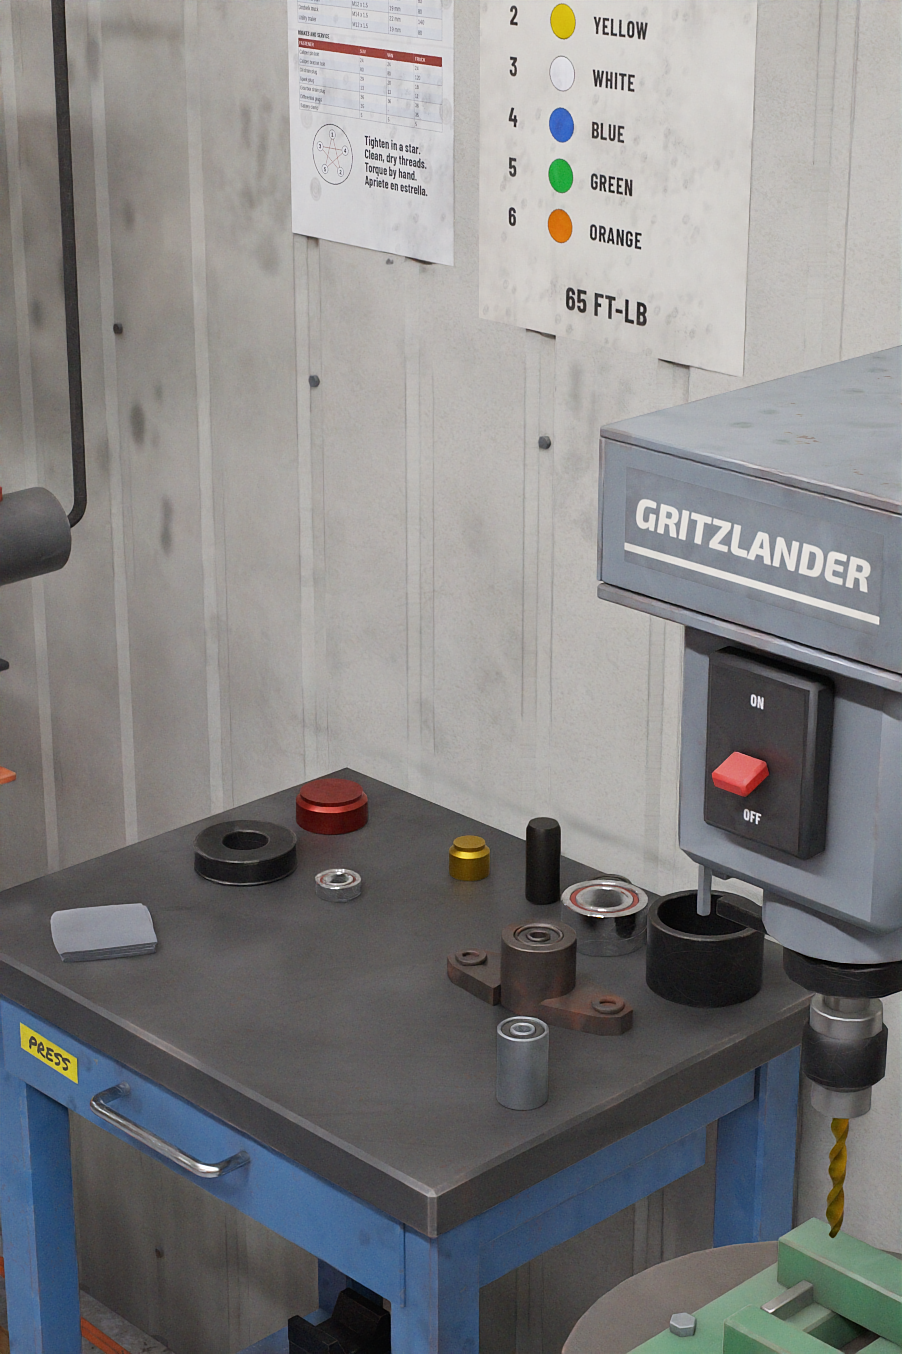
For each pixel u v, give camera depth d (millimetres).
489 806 2489
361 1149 1905
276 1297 2953
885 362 1465
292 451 2571
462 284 2343
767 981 2150
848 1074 1442
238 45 2482
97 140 2678
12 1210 2348
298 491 2579
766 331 2107
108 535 2828
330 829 2421
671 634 2276
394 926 2246
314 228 2466
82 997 2126
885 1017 2194
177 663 2794
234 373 2606
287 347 2538
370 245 2416
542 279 2269
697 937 2090
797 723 1310
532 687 2415
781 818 1333
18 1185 2330
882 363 1463
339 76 2391
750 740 1336
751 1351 1485
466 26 2263
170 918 2261
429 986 2142
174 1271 3093
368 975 2161
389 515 2490
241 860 2314
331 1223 1992
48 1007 2161
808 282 2065
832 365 1459
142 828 2933
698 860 1420
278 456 2588
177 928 2242
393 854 2383
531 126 2235
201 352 2642
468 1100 1971
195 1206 3027
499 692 2440
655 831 2346
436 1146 1909
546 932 2103
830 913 1362
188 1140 2106
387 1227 1942
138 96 2608
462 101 2288
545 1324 2618
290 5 2415
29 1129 2302
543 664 2401
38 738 3025
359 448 2498
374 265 2420
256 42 2463
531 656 2405
